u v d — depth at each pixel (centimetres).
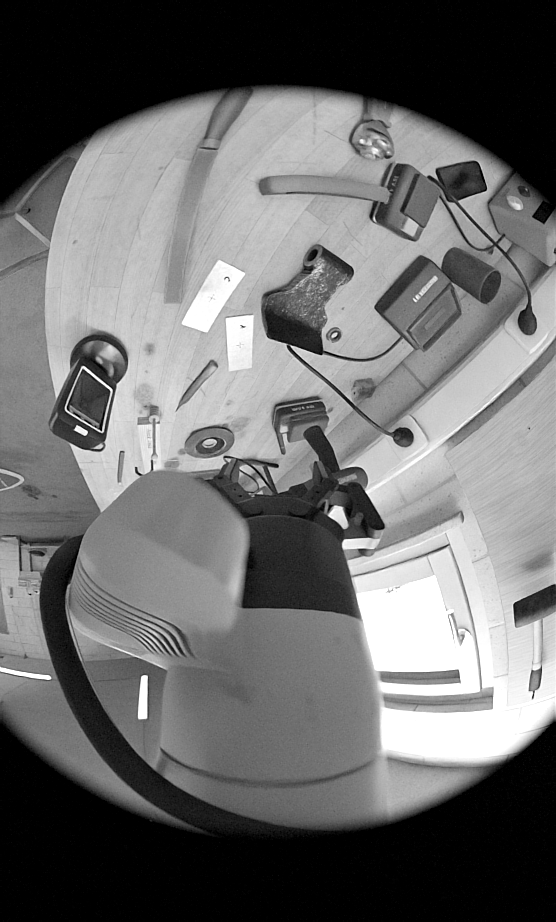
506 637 17.8
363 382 46.4
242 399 41.4
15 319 33.3
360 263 21.2
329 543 8.3
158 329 22.7
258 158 5.8
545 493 17.3
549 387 14.9
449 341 33.9
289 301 24.1
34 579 173.3
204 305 22.2
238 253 17.3
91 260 10.1
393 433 36.4
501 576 22.8
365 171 7.0
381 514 52.4
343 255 19.8
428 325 27.8
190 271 17.5
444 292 20.5
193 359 29.4
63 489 162.0
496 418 26.0
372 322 32.3
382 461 48.0
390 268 22.0
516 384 22.8
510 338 19.5
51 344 15.1
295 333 26.6
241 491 14.2
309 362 38.1
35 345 53.4
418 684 34.9
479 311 25.4
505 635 18.3
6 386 54.0
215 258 17.1
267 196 10.9
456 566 38.0
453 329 32.3
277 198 11.4
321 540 8.1
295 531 8.1
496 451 26.6
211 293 21.0
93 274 11.8
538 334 13.0
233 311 24.7
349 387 48.7
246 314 25.8
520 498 22.0
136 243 11.4
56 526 219.3
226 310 24.2
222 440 49.7
